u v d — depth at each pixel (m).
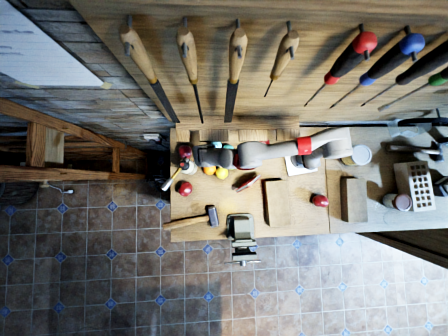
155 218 1.674
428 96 0.545
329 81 0.348
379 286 1.775
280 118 0.678
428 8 0.119
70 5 0.273
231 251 1.700
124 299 1.606
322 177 0.901
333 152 0.425
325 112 0.658
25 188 1.518
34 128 0.593
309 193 0.890
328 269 1.752
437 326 1.786
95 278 1.602
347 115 0.697
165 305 1.626
